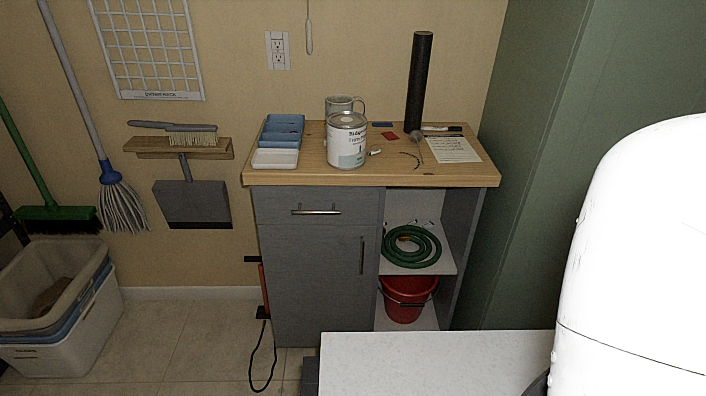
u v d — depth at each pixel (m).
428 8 1.117
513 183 1.063
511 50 1.081
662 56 0.801
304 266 1.236
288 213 1.112
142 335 1.621
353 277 1.273
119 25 1.114
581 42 0.771
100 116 1.269
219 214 1.453
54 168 1.373
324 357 0.707
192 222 1.480
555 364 0.186
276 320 1.386
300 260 1.220
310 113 1.289
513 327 1.313
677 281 0.141
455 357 0.715
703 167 0.146
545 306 1.254
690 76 0.828
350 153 1.003
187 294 1.760
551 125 0.876
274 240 1.169
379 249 1.232
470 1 1.111
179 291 1.746
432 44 1.175
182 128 1.237
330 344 0.729
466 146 1.168
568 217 1.042
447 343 0.739
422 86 1.139
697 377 0.133
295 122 1.264
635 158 0.168
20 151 1.272
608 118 0.878
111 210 1.379
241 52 1.169
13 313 1.409
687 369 0.135
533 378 0.686
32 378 1.450
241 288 1.752
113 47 1.121
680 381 0.135
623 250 0.159
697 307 0.136
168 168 1.390
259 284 1.750
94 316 1.485
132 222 1.426
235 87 1.229
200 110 1.269
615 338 0.153
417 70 1.111
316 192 1.074
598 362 0.158
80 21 1.104
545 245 1.098
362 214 1.124
